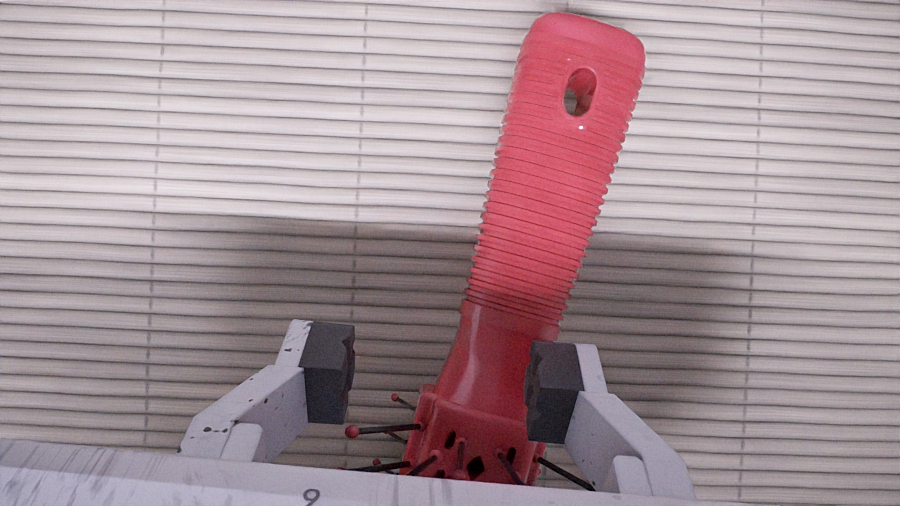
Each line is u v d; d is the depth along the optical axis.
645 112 0.194
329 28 0.192
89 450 0.100
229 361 0.192
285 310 0.192
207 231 0.192
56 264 0.191
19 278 0.191
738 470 0.196
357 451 0.193
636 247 0.195
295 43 0.192
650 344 0.195
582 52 0.158
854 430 0.197
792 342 0.196
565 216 0.160
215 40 0.191
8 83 0.190
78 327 0.191
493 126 0.193
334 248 0.193
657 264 0.195
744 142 0.195
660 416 0.195
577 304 0.194
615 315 0.195
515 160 0.159
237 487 0.095
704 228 0.195
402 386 0.193
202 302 0.192
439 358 0.194
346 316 0.193
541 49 0.159
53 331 0.191
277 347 0.193
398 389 0.193
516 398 0.159
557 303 0.160
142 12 0.191
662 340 0.195
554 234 0.159
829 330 0.196
